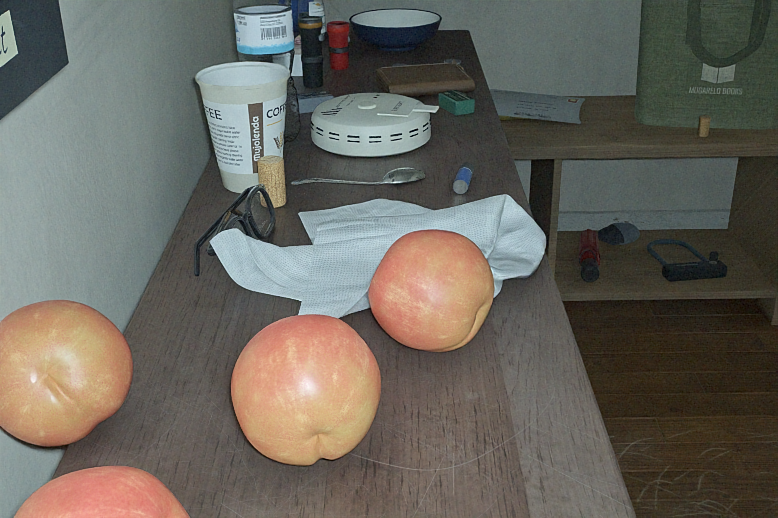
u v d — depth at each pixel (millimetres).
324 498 507
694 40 1990
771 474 1744
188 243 801
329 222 788
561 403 583
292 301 706
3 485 569
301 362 490
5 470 572
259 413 493
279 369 491
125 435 560
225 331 668
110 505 384
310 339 499
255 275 735
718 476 1741
